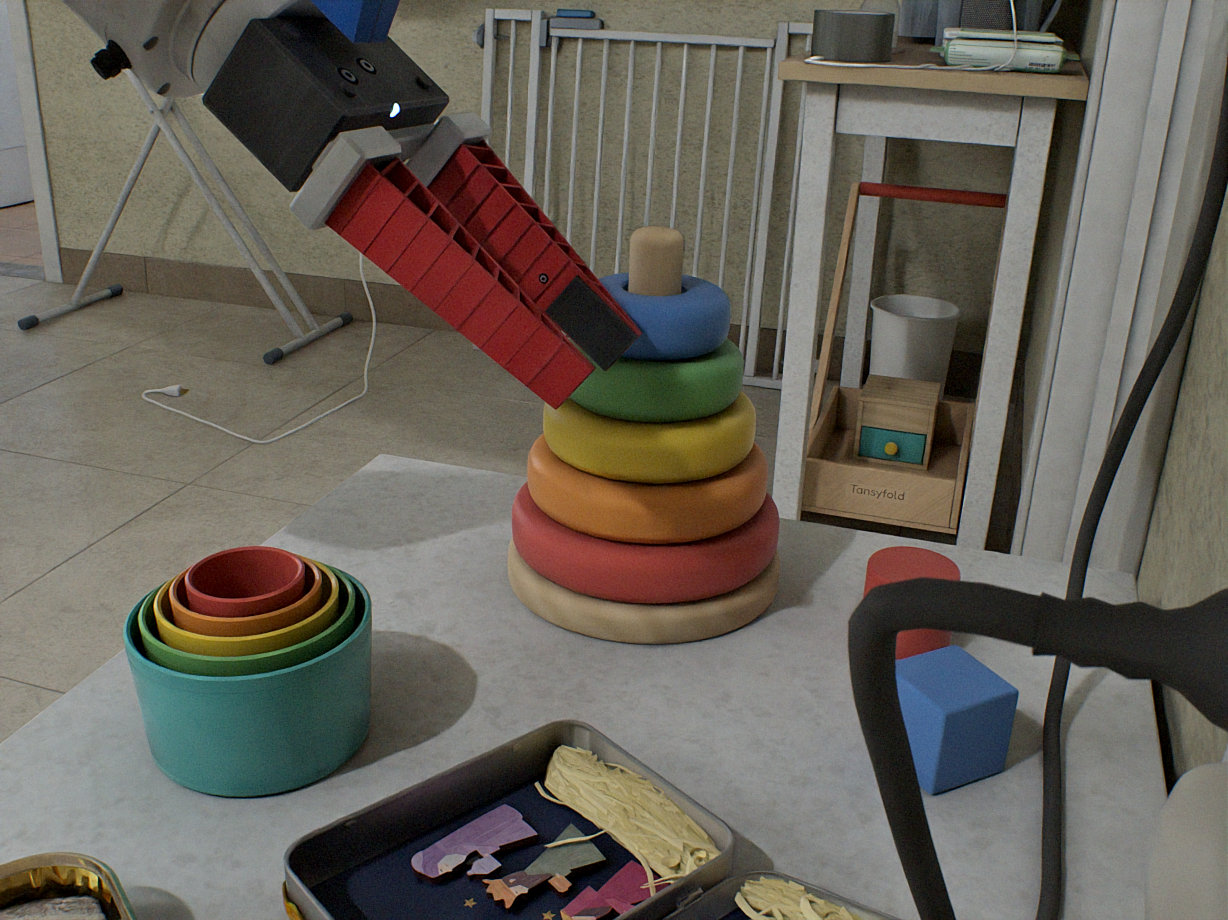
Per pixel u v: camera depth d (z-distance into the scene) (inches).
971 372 102.73
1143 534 24.25
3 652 63.03
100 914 13.18
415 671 18.86
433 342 113.71
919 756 16.42
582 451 19.45
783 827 15.72
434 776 15.14
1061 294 59.90
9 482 82.55
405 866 14.83
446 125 17.47
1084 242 58.35
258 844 15.14
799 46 97.58
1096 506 17.44
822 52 65.72
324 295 119.95
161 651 15.38
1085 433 61.75
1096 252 58.35
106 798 15.84
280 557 16.86
